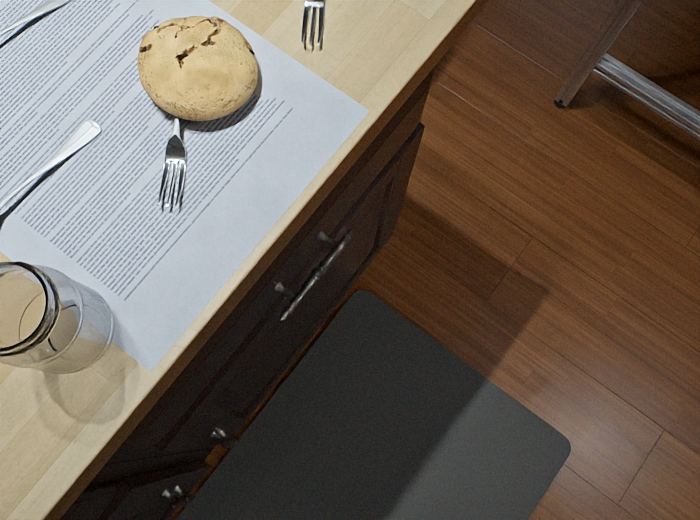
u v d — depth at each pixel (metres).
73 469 0.520
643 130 1.608
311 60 0.614
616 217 1.550
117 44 0.616
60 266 0.561
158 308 0.553
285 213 0.576
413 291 1.499
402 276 1.507
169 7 0.626
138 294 0.556
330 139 0.594
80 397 0.534
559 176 1.574
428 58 0.619
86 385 0.536
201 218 0.573
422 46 0.619
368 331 1.456
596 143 1.597
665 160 1.588
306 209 0.591
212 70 0.570
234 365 0.828
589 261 1.522
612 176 1.576
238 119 0.598
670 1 1.701
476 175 1.573
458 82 1.635
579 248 1.529
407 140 0.892
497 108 1.618
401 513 1.361
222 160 0.587
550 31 1.675
